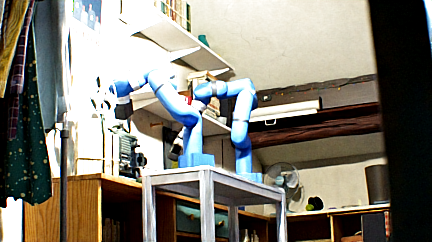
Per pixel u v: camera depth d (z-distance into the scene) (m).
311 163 5.162
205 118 3.841
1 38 1.955
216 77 4.545
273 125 4.657
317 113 4.398
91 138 2.622
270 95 4.530
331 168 5.090
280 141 4.632
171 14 3.626
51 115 2.129
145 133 3.612
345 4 3.860
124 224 3.041
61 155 2.426
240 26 4.129
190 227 3.121
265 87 4.558
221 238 3.462
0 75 1.884
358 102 4.296
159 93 2.762
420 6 0.518
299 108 4.379
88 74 3.153
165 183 2.631
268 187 3.123
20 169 1.985
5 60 1.907
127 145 2.879
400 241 0.487
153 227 2.637
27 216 2.551
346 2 3.846
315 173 5.132
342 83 4.367
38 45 2.192
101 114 2.826
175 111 2.715
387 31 0.524
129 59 3.524
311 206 4.665
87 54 3.165
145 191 2.662
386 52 0.521
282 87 4.523
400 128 0.504
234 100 4.648
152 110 3.638
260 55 4.313
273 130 4.649
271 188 3.158
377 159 4.961
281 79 4.471
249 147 3.281
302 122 4.575
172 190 2.821
